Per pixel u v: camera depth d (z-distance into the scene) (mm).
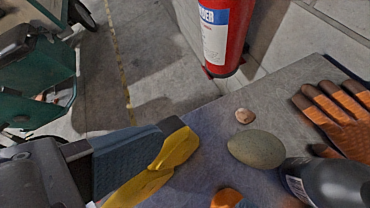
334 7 220
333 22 230
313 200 132
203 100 1204
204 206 208
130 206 145
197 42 1144
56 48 1262
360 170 112
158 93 1360
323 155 185
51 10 1240
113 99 1483
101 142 66
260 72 495
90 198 72
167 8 1794
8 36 1032
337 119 198
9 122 977
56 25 1281
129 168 83
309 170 138
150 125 92
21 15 1135
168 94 1324
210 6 295
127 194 118
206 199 211
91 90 1632
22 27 1061
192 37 1230
